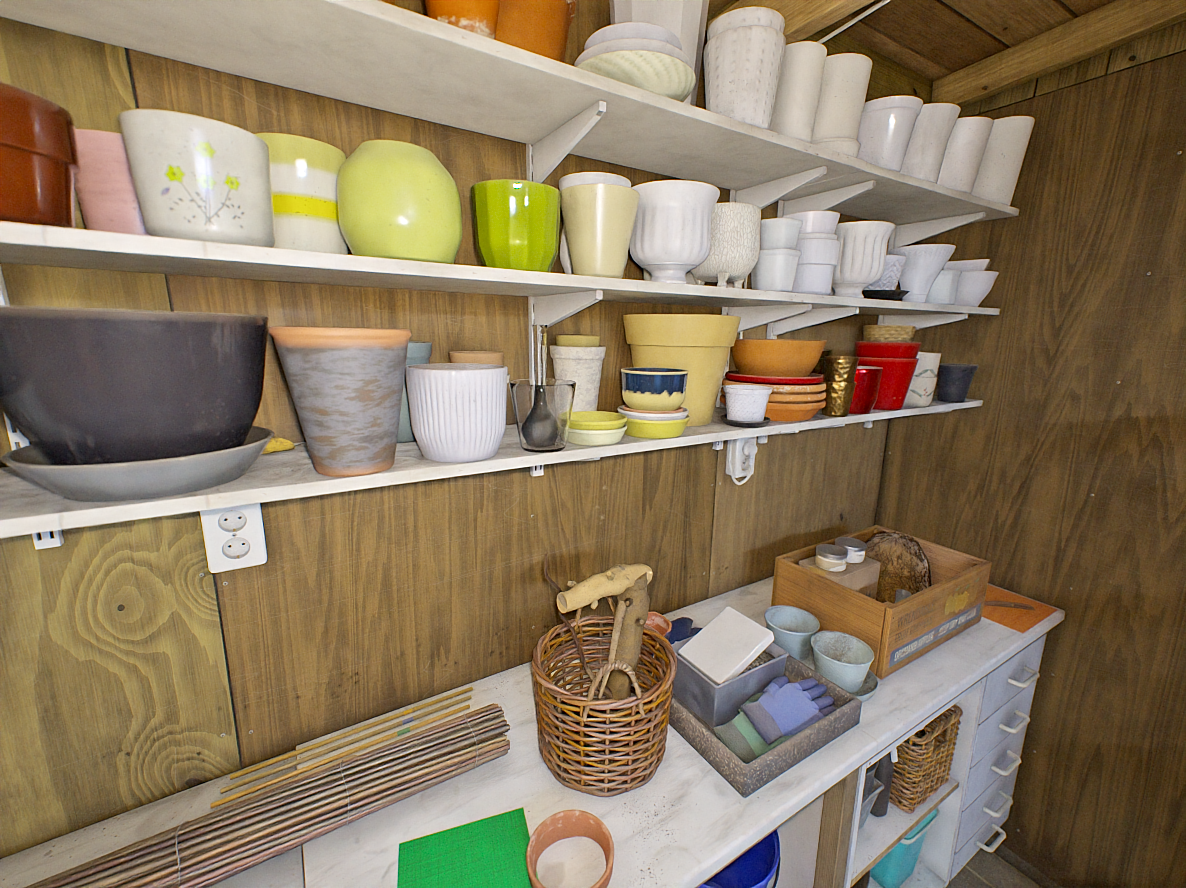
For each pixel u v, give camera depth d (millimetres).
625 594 1003
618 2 991
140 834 862
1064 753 1642
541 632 1299
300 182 754
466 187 1001
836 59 1084
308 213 768
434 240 702
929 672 1289
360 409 683
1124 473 1459
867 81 1115
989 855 1834
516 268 788
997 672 1459
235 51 716
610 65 809
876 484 2026
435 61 724
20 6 637
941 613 1360
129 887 710
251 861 776
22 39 683
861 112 1132
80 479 563
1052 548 1609
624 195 827
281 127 835
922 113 1270
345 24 644
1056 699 1643
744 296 1039
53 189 536
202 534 882
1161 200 1355
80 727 848
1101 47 1392
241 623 939
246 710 972
